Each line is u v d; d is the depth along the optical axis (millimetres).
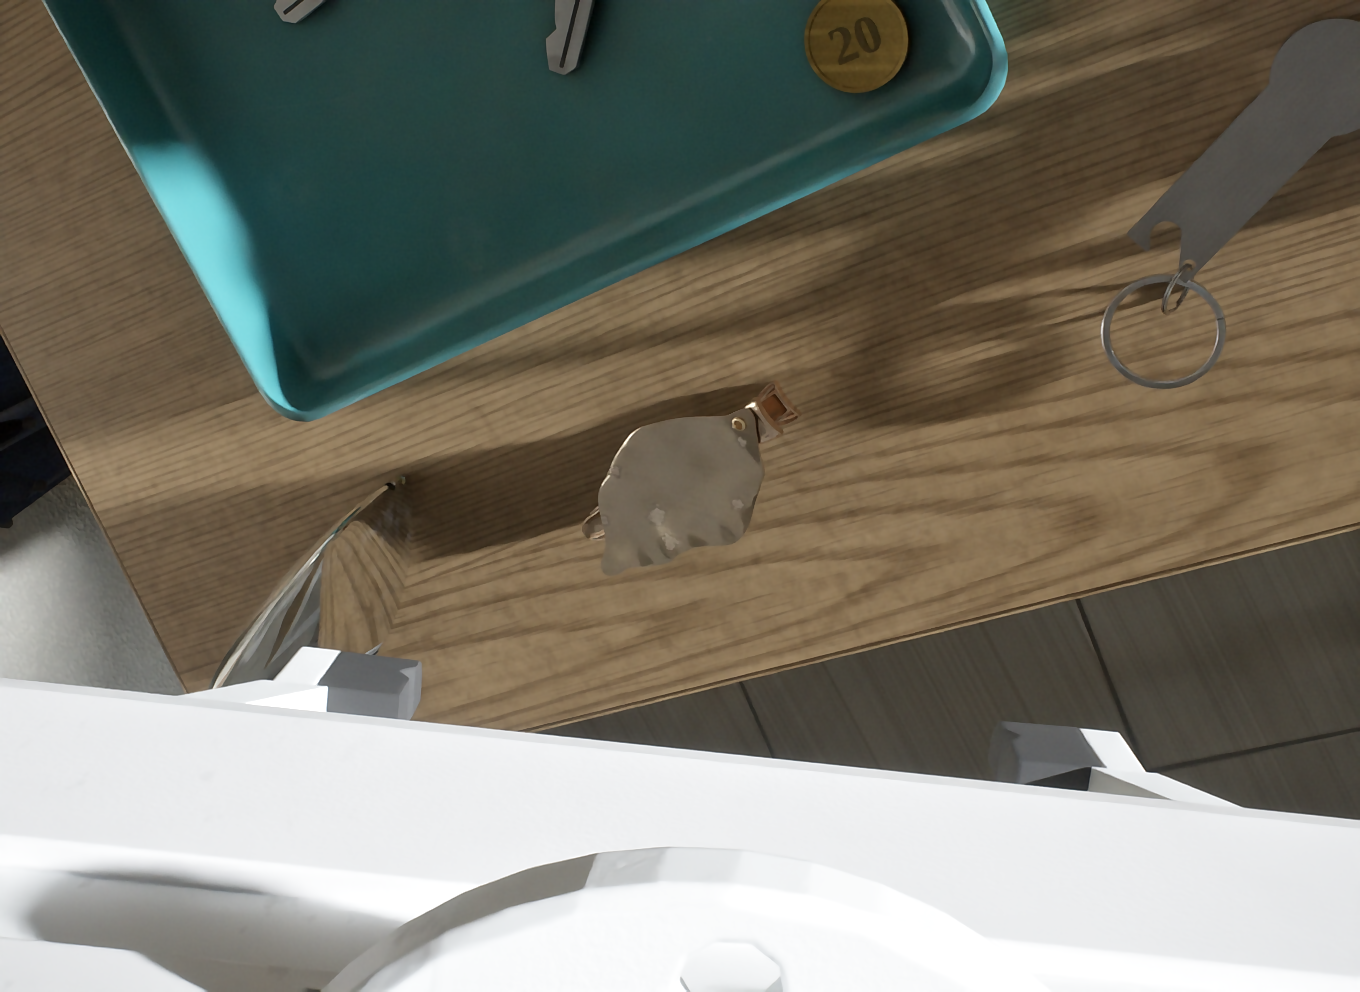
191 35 437
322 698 203
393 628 482
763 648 446
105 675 1226
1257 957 137
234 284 444
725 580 442
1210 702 1421
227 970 118
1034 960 135
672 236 398
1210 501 394
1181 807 167
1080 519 406
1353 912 147
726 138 400
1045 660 1457
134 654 1254
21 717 159
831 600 434
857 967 107
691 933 107
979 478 411
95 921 128
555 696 472
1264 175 361
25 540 1197
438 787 153
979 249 392
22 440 969
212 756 155
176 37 439
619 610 456
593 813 151
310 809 146
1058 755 206
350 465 469
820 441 421
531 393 443
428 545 469
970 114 361
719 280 415
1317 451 382
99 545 1254
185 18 436
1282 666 1390
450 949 108
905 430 413
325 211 442
